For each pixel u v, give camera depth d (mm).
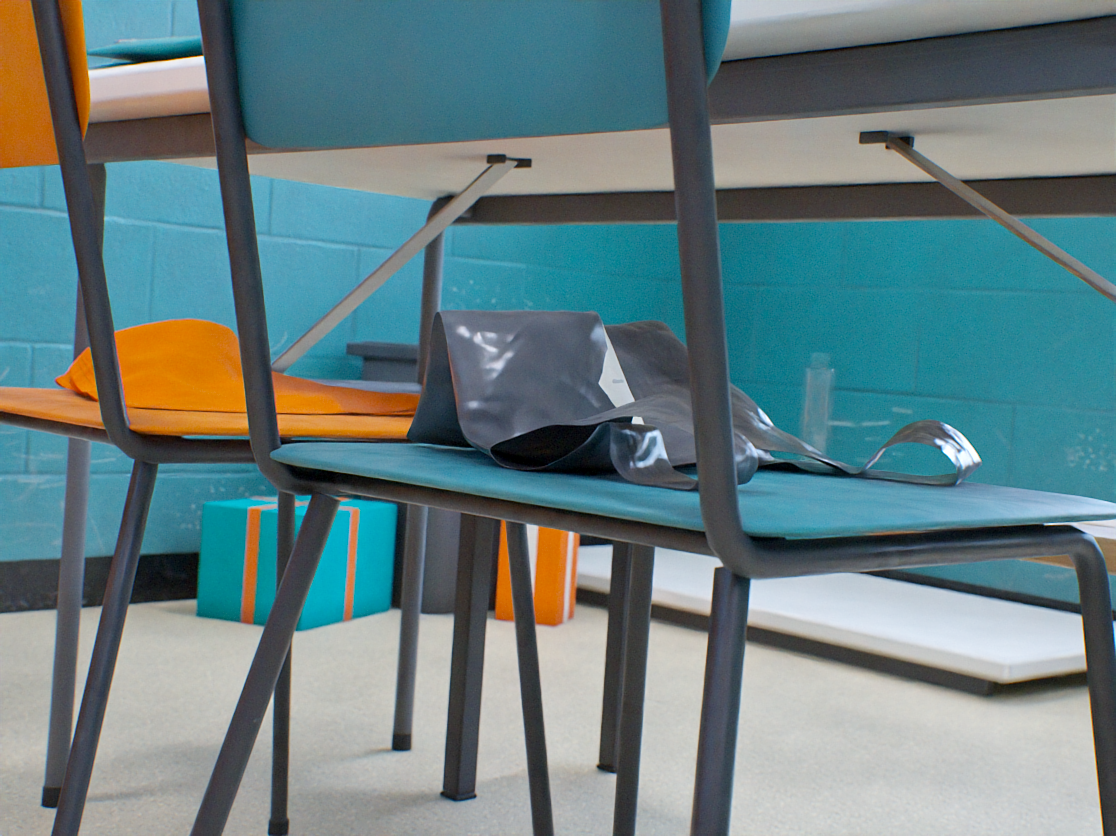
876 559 838
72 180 1125
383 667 2614
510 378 969
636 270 3869
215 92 951
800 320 3784
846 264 3694
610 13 754
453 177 1895
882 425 3614
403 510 3154
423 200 3429
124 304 2991
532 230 3639
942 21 878
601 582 3303
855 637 2864
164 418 1184
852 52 955
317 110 910
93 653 1161
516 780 2003
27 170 2855
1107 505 998
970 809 2035
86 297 1139
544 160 1652
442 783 1914
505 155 1622
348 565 2988
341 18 885
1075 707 2710
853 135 1329
